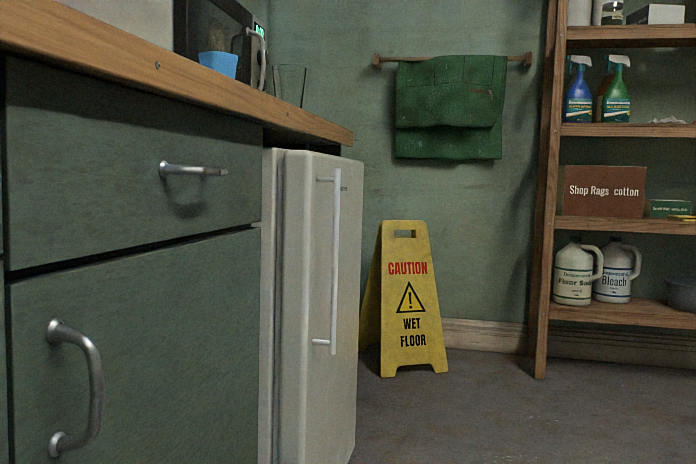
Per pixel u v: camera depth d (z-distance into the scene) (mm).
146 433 633
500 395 2105
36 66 447
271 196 1001
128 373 593
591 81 2486
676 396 2149
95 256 560
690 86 2412
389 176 2695
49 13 415
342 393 1360
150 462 645
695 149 2428
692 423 1907
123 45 505
